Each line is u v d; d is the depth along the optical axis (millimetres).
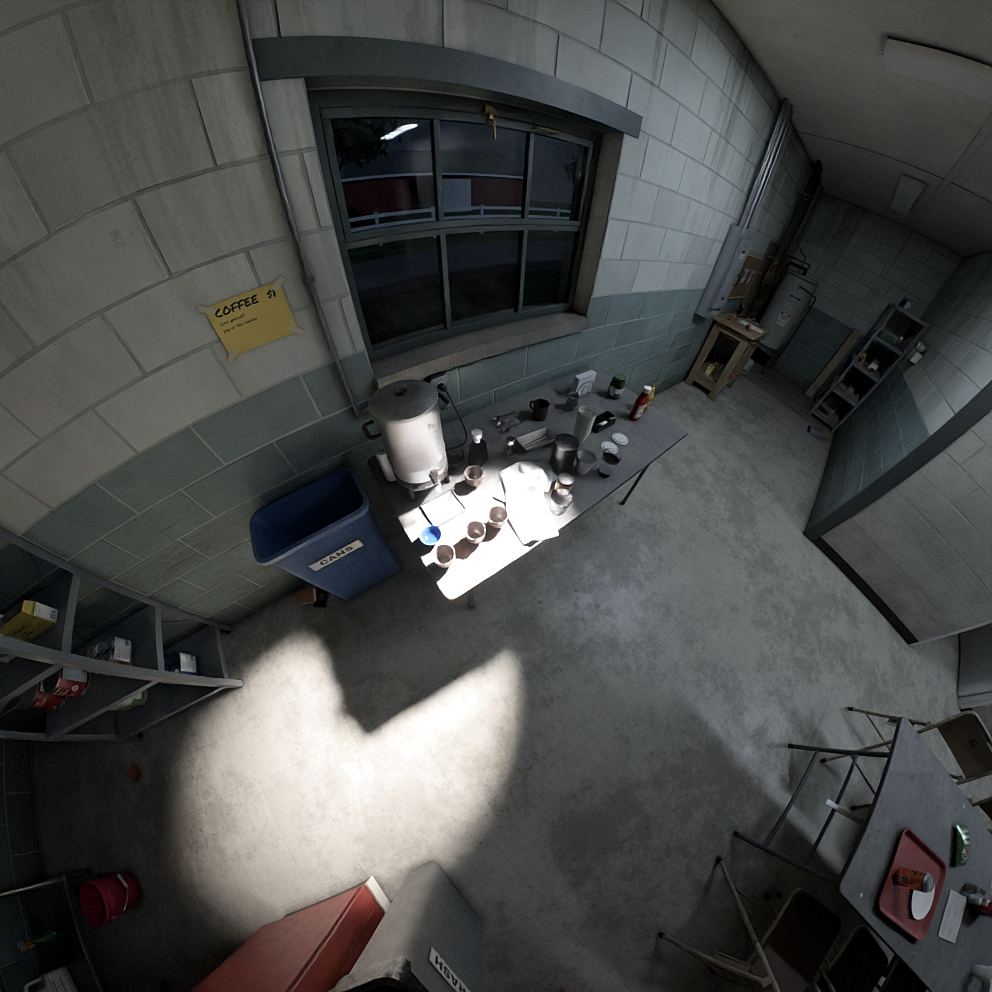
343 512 1320
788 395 3315
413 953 317
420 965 290
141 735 856
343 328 815
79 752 651
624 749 1109
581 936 558
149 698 913
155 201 299
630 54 471
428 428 816
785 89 633
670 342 2259
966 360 759
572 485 1178
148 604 891
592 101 588
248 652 1286
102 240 270
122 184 232
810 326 3011
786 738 1027
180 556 900
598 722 1198
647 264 1384
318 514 1227
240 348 648
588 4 312
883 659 1181
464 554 981
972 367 690
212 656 1129
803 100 645
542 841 858
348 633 1426
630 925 570
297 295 660
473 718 1211
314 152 427
